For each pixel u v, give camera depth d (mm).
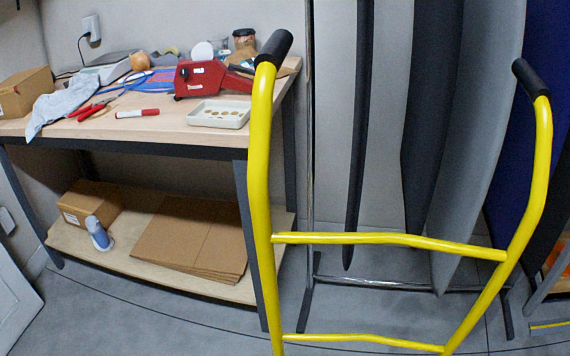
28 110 1002
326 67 1198
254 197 398
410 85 994
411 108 962
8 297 1073
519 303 1219
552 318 1092
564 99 509
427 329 1217
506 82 536
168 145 840
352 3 1037
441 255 908
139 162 1680
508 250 374
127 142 867
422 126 777
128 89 1031
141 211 1581
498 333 1122
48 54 1399
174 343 1225
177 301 1405
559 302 1150
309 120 960
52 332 1186
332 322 1302
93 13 1227
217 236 1391
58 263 1493
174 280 1241
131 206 1614
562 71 498
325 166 1447
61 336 1178
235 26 1174
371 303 1363
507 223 785
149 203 1630
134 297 1411
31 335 1143
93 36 1253
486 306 434
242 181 840
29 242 1415
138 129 783
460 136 835
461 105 826
